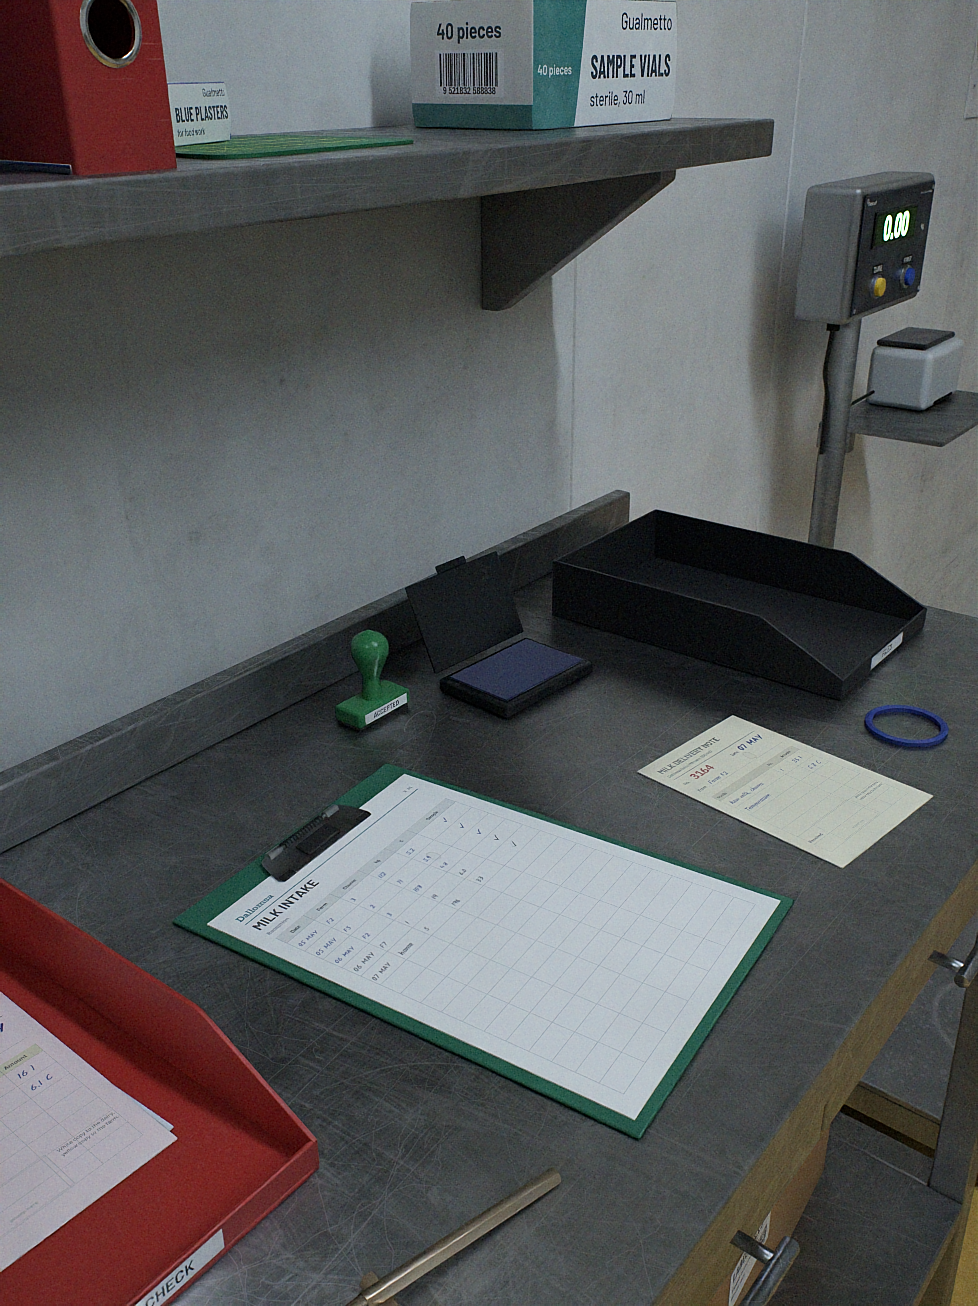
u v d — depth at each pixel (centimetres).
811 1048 66.6
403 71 104.4
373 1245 55.9
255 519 104.3
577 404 138.4
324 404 107.2
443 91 97.4
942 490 252.2
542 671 105.3
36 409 85.5
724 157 101.0
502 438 128.9
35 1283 54.1
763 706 102.0
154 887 80.4
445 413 120.5
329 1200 58.1
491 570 110.5
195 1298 53.7
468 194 77.7
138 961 73.8
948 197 211.0
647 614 112.1
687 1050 66.2
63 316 85.3
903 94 185.3
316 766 94.1
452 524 126.0
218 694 96.0
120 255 87.6
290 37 94.3
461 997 70.0
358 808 87.6
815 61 161.0
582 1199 58.0
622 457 149.2
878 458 218.3
